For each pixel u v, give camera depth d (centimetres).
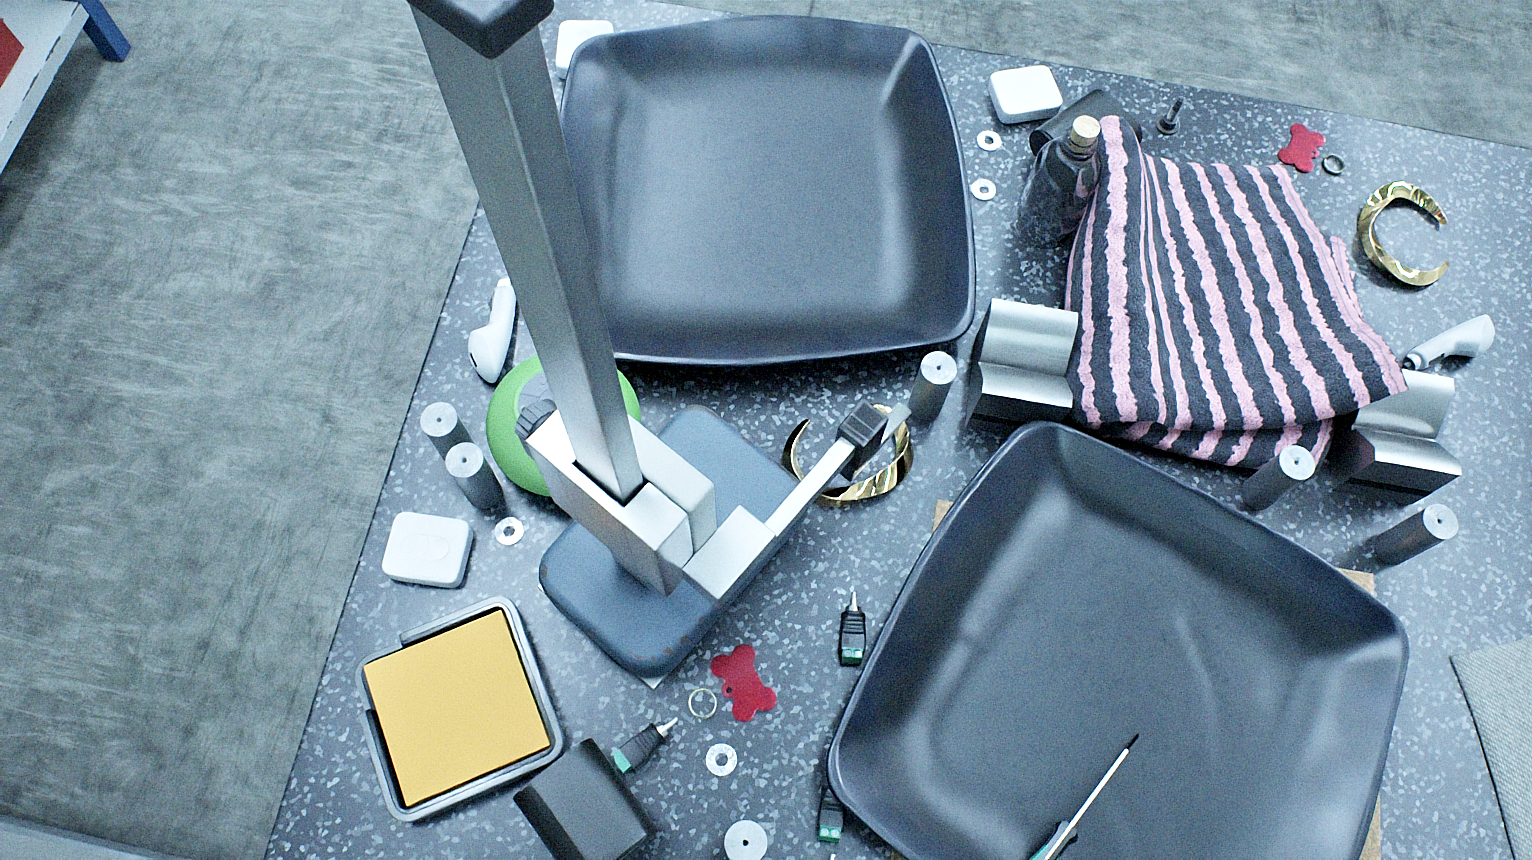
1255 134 73.6
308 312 160.8
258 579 144.6
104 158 171.0
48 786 133.1
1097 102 70.1
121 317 159.7
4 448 150.9
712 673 58.3
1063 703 56.8
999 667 57.5
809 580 60.4
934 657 57.1
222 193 168.8
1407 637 56.4
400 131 174.2
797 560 60.9
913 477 63.0
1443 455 59.4
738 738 57.0
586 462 42.8
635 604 56.0
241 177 170.0
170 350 157.7
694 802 55.6
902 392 65.1
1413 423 61.5
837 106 72.3
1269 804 54.8
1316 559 58.0
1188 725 56.5
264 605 143.2
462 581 59.9
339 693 57.3
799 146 71.0
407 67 179.4
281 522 147.9
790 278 67.0
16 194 167.9
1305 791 54.6
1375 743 54.3
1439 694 58.7
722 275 67.0
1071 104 74.1
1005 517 59.8
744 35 72.4
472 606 57.8
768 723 57.3
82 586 143.5
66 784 133.3
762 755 56.7
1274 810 54.6
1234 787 55.3
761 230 68.3
